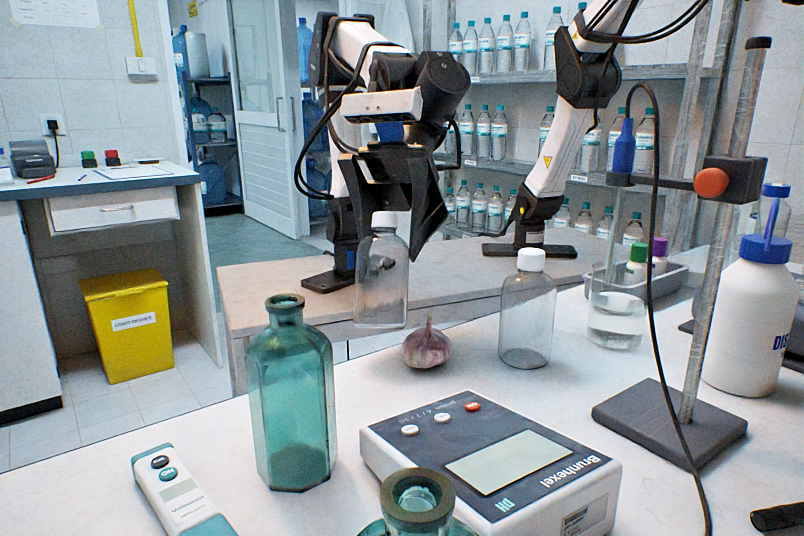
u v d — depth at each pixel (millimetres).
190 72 4995
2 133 2146
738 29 1573
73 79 2237
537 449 379
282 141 4324
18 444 1879
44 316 1947
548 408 529
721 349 549
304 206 4526
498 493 334
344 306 863
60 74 2206
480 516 314
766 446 472
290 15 4044
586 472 347
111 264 2506
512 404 536
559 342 669
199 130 5074
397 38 2788
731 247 829
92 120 2313
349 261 964
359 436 444
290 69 4151
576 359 626
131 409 2082
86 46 2233
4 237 1799
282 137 4309
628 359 625
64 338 2470
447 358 596
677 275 818
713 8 1616
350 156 604
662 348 652
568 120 942
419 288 941
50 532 382
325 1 9248
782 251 510
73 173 2114
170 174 2076
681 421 482
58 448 1856
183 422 509
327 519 392
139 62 2319
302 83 4309
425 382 577
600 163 2029
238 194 5620
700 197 421
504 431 411
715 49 1604
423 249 1177
